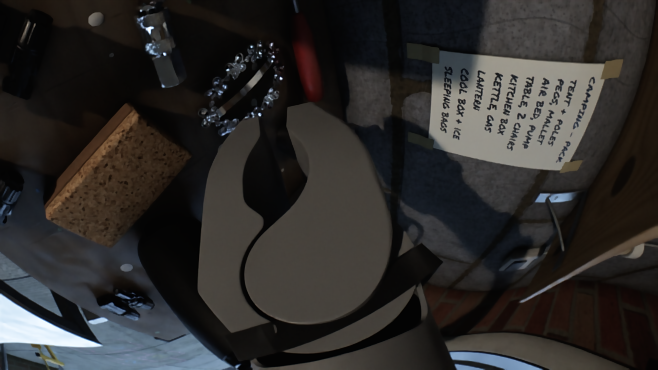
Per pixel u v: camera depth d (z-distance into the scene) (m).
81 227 0.132
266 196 0.120
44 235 0.132
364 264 0.051
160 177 0.174
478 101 0.220
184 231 0.177
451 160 0.265
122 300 0.147
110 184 0.151
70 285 0.130
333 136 0.109
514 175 0.192
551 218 0.116
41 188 0.140
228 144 0.129
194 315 0.100
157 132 0.175
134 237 0.183
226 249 0.068
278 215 0.089
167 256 0.150
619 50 0.071
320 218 0.072
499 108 0.202
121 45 0.187
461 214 0.264
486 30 0.200
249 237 0.072
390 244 0.054
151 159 0.171
